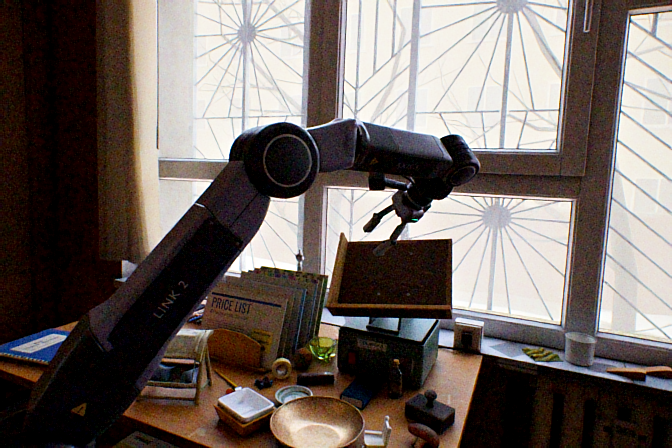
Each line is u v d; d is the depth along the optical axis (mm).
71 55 2239
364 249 1381
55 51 2289
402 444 919
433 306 1130
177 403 1044
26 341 1338
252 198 421
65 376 345
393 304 1228
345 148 477
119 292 397
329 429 960
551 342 1489
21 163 2213
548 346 1494
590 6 1307
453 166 577
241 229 418
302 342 1363
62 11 2242
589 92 1370
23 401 391
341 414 990
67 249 2371
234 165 430
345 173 1768
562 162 1416
